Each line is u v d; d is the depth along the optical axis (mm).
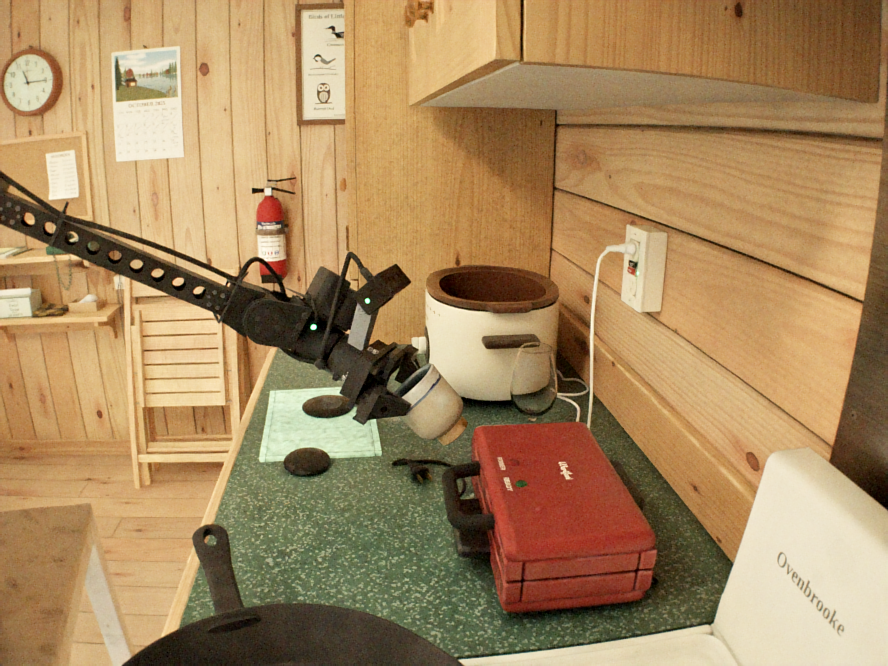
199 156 2341
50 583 731
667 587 622
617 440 943
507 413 1036
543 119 1321
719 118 688
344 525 736
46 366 2515
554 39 394
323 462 861
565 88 628
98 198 2333
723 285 707
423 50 890
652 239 842
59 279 2190
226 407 2666
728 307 698
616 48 400
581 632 566
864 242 469
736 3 397
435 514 761
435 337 1084
